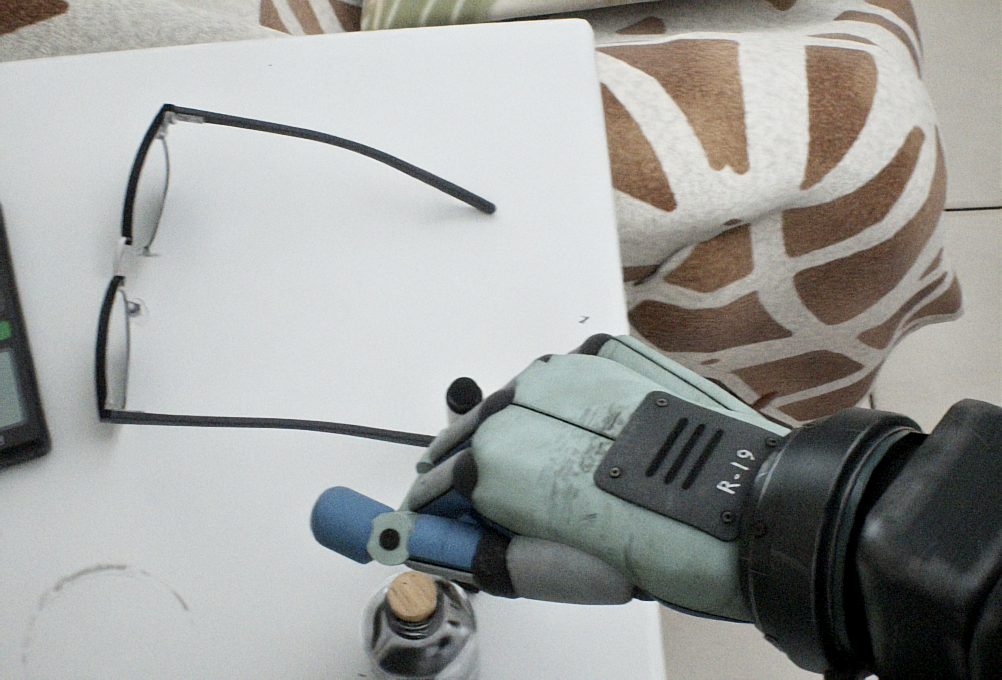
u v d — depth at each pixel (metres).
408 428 0.675
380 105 0.741
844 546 0.382
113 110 0.741
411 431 0.675
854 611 0.387
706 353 1.198
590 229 0.714
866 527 0.370
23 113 0.741
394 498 0.663
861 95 1.100
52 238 0.714
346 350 0.690
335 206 0.719
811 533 0.384
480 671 0.633
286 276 0.705
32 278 0.705
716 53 1.124
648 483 0.419
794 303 1.155
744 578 0.403
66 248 0.711
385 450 0.672
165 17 0.943
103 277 0.705
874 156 1.086
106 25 0.922
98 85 0.747
